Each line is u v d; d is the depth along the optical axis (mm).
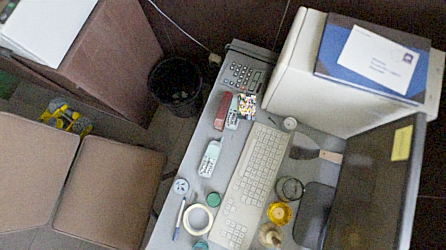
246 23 949
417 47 561
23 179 913
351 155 723
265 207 845
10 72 1588
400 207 454
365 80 543
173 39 1302
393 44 562
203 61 1422
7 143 820
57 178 1076
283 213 817
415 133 482
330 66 553
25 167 913
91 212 1097
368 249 504
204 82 1744
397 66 548
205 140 908
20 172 896
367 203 563
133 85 1279
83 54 859
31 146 920
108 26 932
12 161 858
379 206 516
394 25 697
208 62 1410
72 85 1242
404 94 531
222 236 808
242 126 919
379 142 597
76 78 868
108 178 1151
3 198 844
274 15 850
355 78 544
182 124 1677
